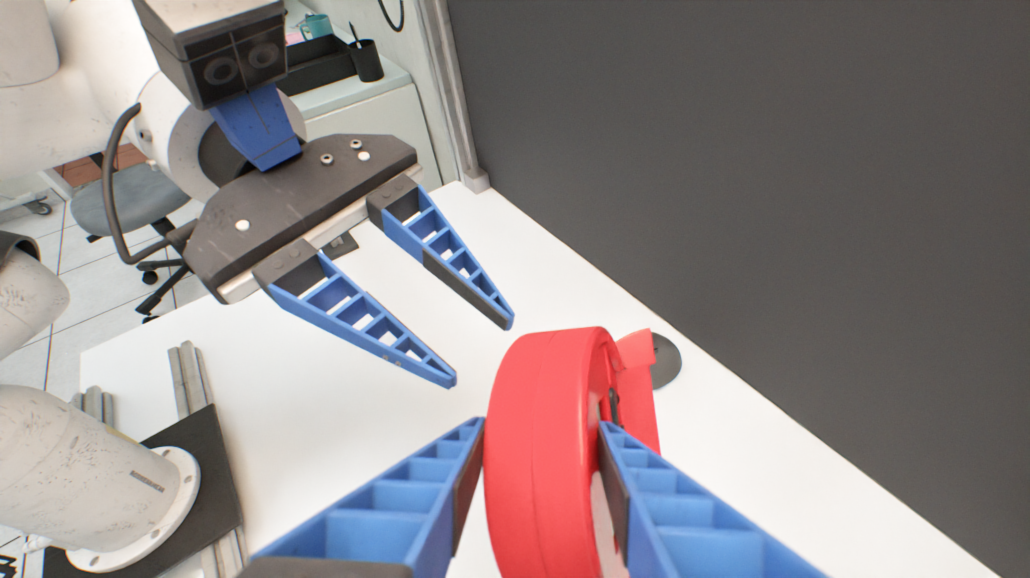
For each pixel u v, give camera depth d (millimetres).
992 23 243
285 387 619
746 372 544
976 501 385
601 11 454
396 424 563
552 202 730
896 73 286
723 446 504
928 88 277
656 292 615
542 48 559
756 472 481
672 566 73
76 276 2054
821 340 432
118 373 667
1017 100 249
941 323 337
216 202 206
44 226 2378
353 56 1274
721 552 83
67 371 1663
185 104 207
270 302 740
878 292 364
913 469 420
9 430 342
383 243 817
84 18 226
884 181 321
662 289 601
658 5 399
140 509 443
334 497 509
